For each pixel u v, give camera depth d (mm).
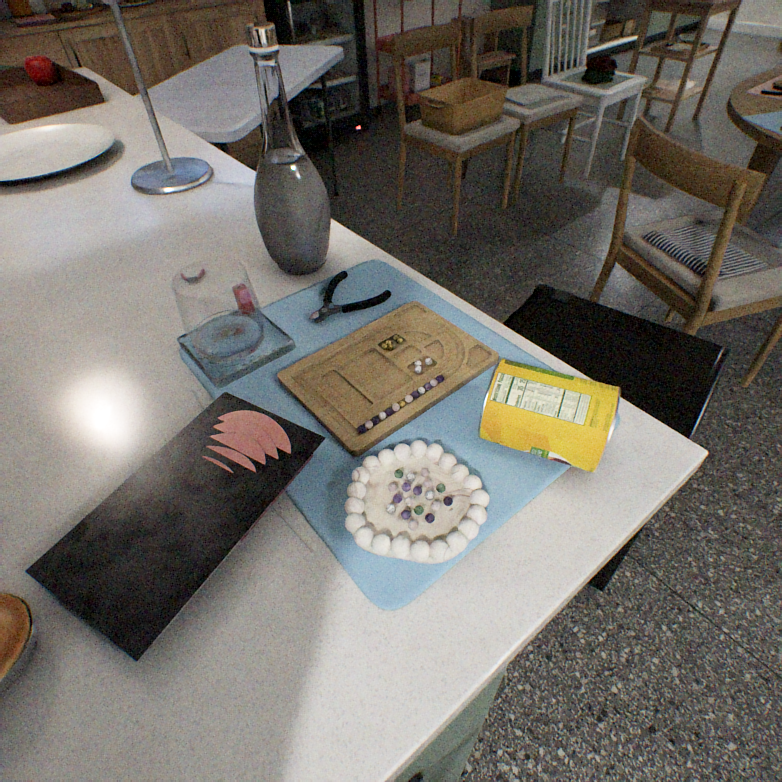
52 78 1422
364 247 732
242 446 452
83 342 600
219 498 415
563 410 401
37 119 1225
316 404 498
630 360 1083
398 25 3875
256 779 298
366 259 709
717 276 1413
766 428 1610
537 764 1023
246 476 430
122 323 624
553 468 445
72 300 664
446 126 2307
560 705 1094
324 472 452
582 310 1214
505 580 376
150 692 333
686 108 3790
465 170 3004
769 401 1691
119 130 1144
